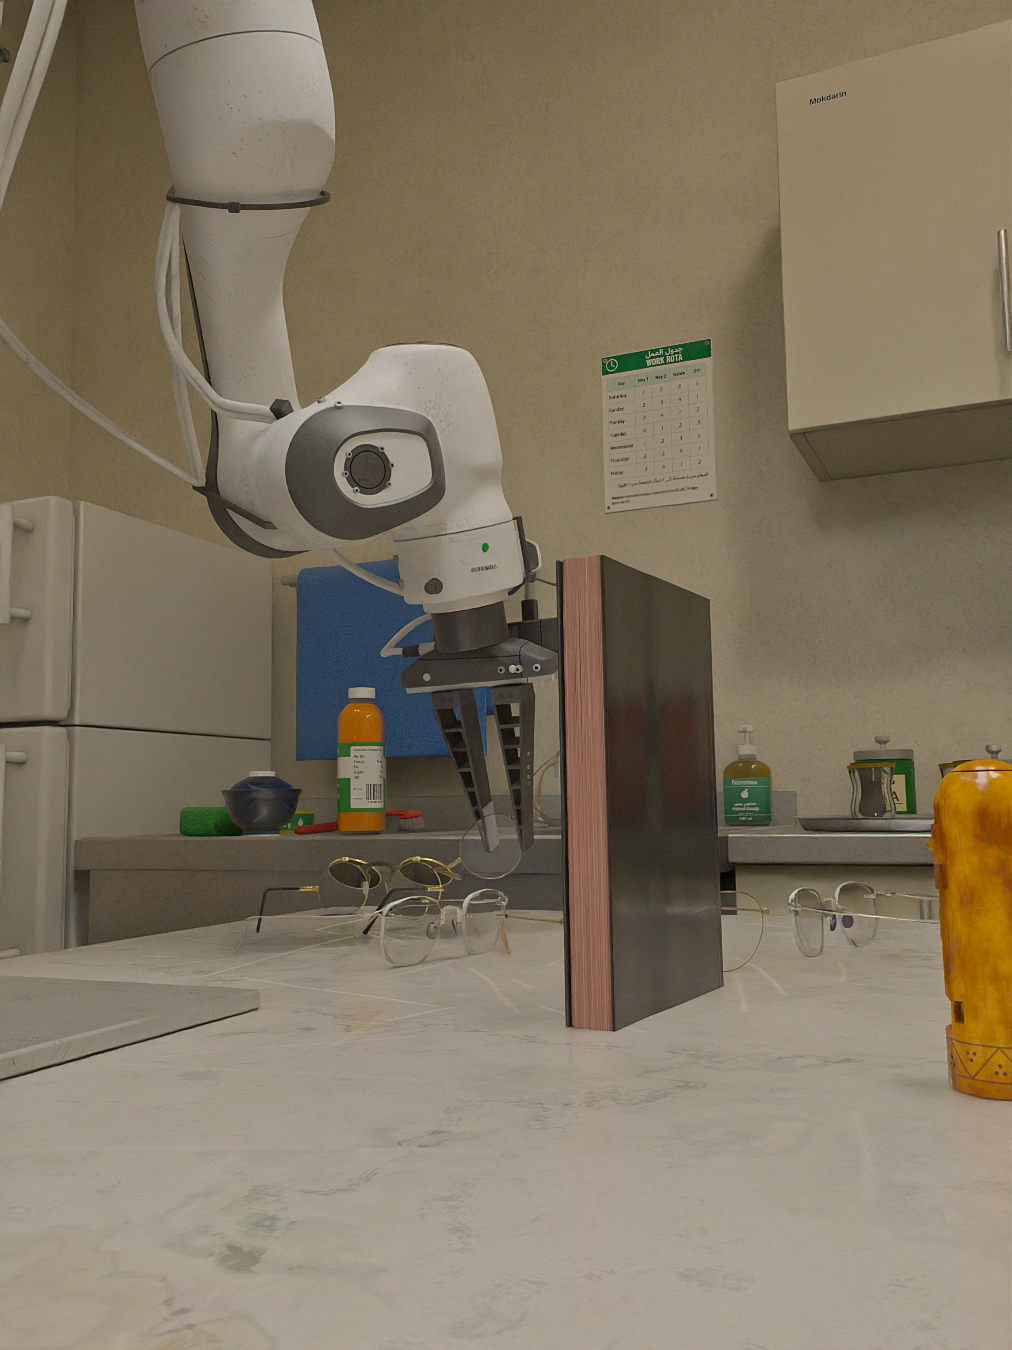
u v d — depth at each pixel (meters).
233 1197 0.300
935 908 1.378
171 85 0.707
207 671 2.198
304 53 0.714
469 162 2.349
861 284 1.709
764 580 2.028
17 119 0.487
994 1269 0.248
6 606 1.815
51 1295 0.242
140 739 2.021
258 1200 0.297
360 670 2.208
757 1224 0.275
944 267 1.664
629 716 0.546
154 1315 0.231
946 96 1.686
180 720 2.120
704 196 2.140
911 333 1.674
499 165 2.321
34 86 0.485
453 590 0.815
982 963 0.392
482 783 0.890
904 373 1.672
